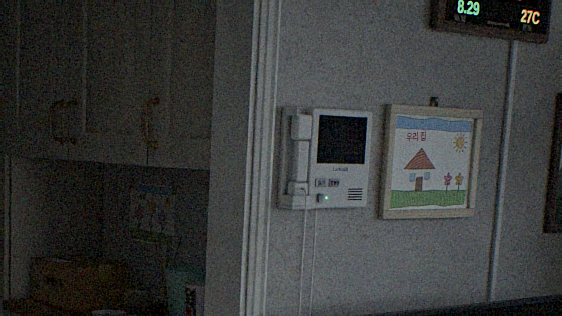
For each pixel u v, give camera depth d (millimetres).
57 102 2897
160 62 2500
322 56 2228
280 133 2194
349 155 2273
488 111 2583
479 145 2555
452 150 2513
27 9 3050
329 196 2260
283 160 2194
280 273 2261
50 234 3374
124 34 2625
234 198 2190
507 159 2660
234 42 2151
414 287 2530
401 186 2428
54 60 2945
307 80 2214
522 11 2544
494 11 2483
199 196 3019
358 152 2288
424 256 2533
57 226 3384
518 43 2608
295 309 2306
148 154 2573
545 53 2679
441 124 2474
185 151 2442
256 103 2132
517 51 2611
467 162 2554
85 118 2830
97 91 2755
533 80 2668
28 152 3110
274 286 2257
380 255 2439
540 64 2674
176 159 2475
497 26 2499
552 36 2684
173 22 2457
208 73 2355
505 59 2589
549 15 2612
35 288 3294
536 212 2770
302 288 2308
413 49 2389
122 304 3211
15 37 3125
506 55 2588
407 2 2352
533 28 2581
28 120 3100
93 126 2794
